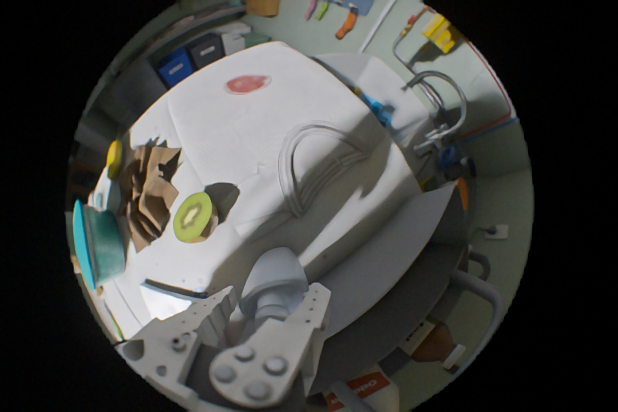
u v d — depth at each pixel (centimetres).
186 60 68.5
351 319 7.7
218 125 16.0
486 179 29.2
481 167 31.1
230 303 7.5
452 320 13.3
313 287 8.6
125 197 11.9
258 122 17.1
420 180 36.3
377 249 14.4
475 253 16.6
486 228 20.2
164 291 12.7
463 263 12.4
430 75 17.9
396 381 9.1
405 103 52.4
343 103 19.0
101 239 6.3
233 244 16.3
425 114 46.2
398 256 10.6
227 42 80.1
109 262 7.1
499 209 16.1
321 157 18.3
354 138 19.1
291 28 61.2
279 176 17.0
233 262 16.0
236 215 15.5
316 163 18.1
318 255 17.7
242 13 56.7
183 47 57.2
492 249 13.8
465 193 28.8
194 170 16.1
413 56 27.9
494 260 11.0
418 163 36.9
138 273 12.4
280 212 16.7
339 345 13.3
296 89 18.4
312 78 18.7
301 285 8.0
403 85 45.4
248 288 8.2
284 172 17.1
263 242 16.8
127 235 12.7
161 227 14.5
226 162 15.8
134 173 12.5
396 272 9.1
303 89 18.5
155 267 13.6
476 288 5.3
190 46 66.7
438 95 34.9
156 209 13.8
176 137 15.9
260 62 17.9
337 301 10.7
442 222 15.7
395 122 66.3
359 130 19.2
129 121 81.9
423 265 16.7
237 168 16.0
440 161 35.6
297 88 18.4
